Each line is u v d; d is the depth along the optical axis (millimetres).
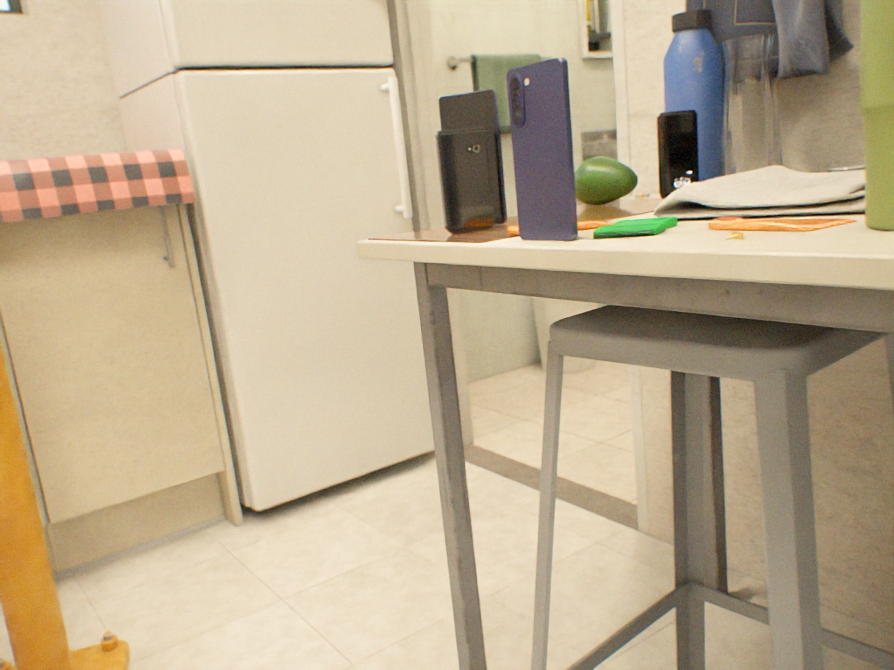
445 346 1026
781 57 1157
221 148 1807
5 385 1238
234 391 1906
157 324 1823
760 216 791
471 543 1093
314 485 2050
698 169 1132
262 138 1860
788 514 662
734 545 1552
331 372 2038
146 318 1807
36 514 1291
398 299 2131
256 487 1957
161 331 1830
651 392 1638
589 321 825
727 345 675
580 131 3272
